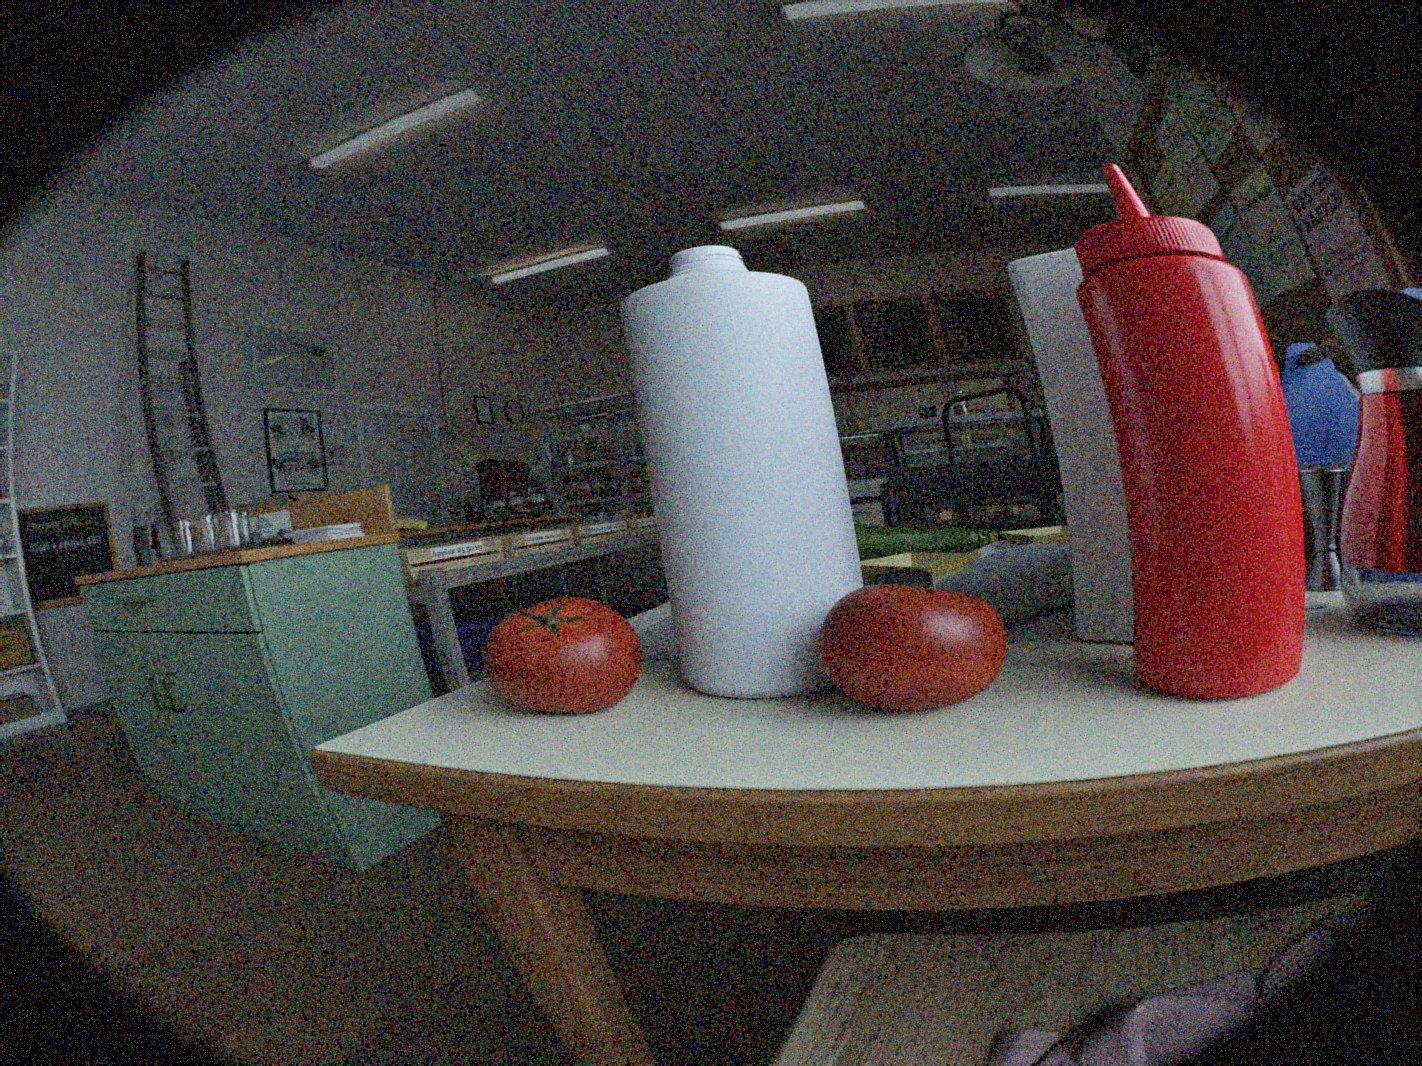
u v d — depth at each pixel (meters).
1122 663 0.259
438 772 0.229
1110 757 0.171
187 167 2.649
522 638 0.271
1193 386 0.180
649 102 3.154
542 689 0.267
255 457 4.183
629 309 0.282
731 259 0.286
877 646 0.224
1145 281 0.179
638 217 5.141
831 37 2.423
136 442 3.273
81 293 2.708
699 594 0.285
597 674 0.268
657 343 0.273
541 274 6.343
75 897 0.878
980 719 0.224
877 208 5.206
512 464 6.794
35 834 1.149
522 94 2.865
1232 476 0.179
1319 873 0.590
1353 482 0.221
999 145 3.776
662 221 5.287
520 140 3.467
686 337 0.266
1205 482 0.185
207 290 3.651
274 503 1.869
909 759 0.199
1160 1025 0.218
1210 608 0.190
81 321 2.761
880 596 0.234
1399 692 0.149
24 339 2.404
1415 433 0.181
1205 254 0.174
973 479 1.091
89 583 1.397
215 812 1.407
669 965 0.871
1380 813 0.154
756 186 4.651
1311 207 0.466
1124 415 0.208
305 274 4.501
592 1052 0.291
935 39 2.368
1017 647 0.315
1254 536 0.178
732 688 0.284
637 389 0.292
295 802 1.201
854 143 3.878
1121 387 0.205
